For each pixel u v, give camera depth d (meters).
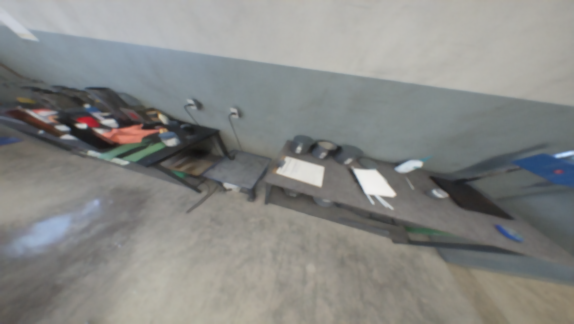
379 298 0.827
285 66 0.594
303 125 0.859
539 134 0.543
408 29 0.409
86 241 0.884
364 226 1.072
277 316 0.717
